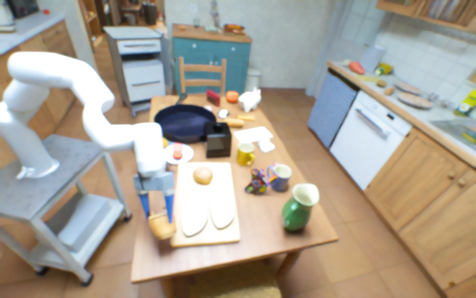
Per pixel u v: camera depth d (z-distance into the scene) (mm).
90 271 1286
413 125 1525
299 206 723
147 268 660
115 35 2036
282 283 1386
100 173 1863
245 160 1042
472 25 1411
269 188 982
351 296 1379
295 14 2959
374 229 1806
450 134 1353
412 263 1611
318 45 3338
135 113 2530
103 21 4419
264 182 909
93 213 1235
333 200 1994
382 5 1983
